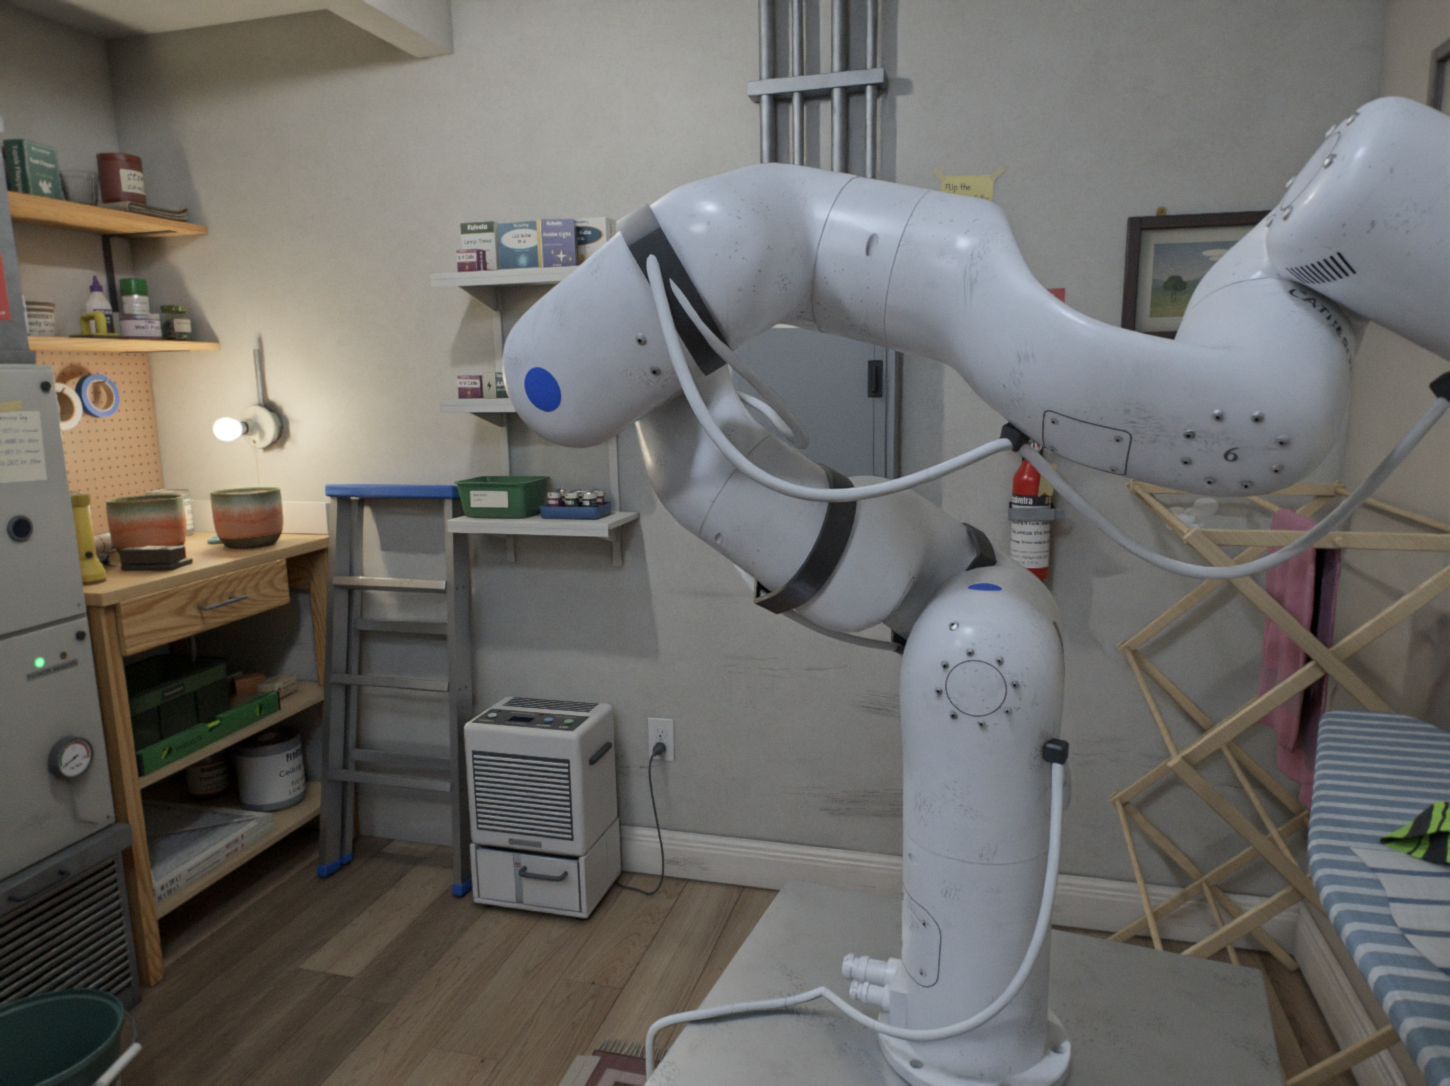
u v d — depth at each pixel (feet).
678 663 8.203
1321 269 1.298
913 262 1.587
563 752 7.577
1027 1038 2.009
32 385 6.007
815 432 7.179
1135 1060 2.093
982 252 1.530
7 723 5.916
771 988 2.363
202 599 7.372
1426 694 5.257
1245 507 6.820
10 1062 5.568
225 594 7.591
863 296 1.645
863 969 2.255
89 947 6.899
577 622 8.392
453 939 7.634
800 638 7.873
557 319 1.724
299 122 8.276
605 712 8.061
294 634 9.225
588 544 8.235
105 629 6.642
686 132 7.412
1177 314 6.703
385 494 8.221
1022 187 6.848
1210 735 4.788
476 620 8.660
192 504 9.193
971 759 1.882
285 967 7.314
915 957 2.054
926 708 1.901
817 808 8.092
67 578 6.272
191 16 8.134
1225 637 7.004
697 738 8.277
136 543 7.658
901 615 2.323
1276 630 5.166
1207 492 1.426
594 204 7.705
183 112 8.563
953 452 7.292
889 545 1.948
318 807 8.849
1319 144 6.327
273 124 8.345
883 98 6.992
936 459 7.335
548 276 7.187
